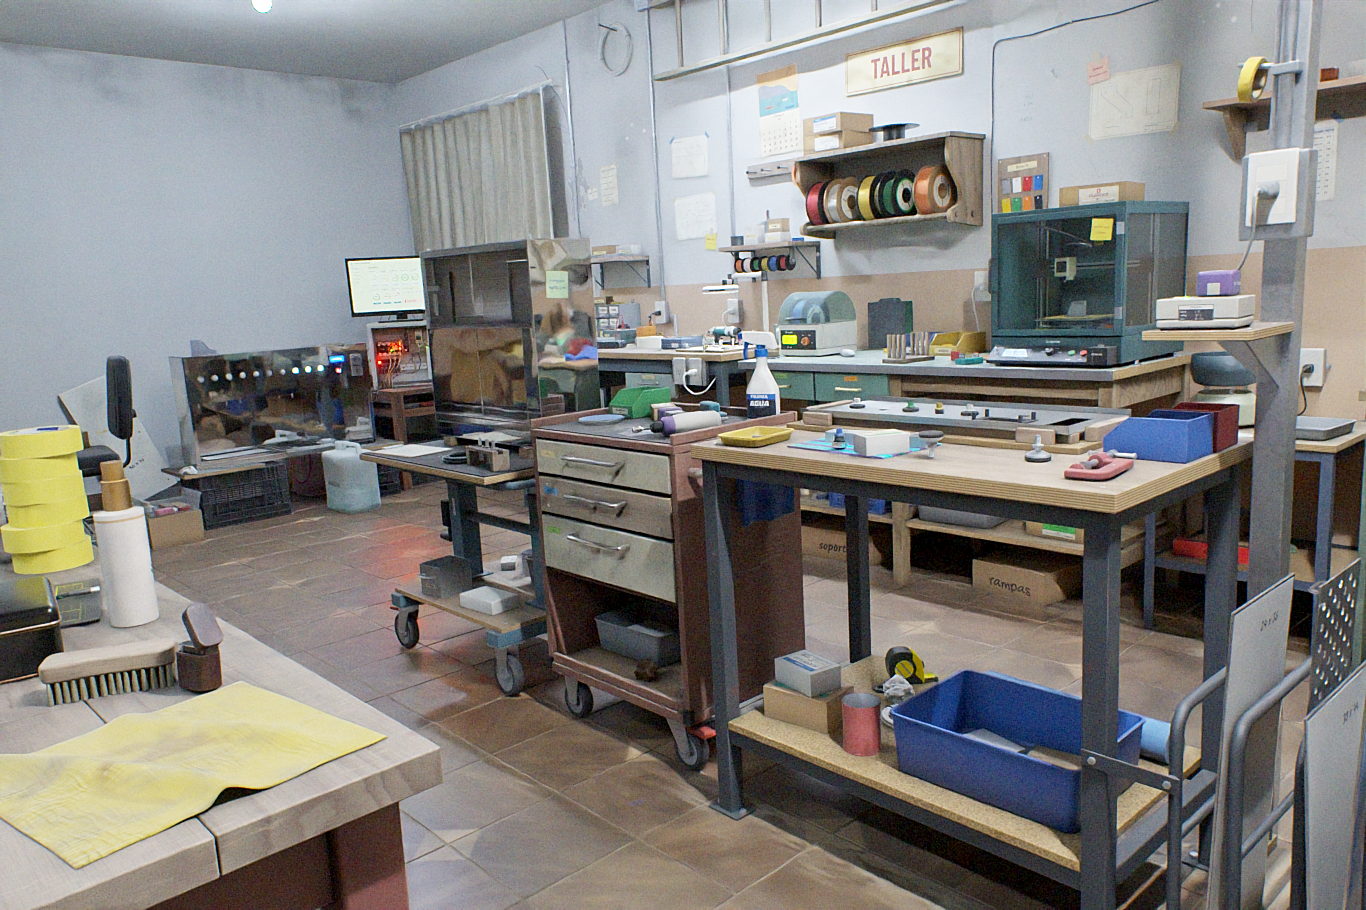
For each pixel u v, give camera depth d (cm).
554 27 567.0
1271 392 172.4
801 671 211.9
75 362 590.5
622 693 252.3
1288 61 161.5
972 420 191.4
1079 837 167.6
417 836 220.6
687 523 228.5
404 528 512.8
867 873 197.9
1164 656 296.9
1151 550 315.9
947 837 208.9
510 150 600.6
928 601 356.1
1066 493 150.7
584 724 271.6
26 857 76.0
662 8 503.0
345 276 693.2
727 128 481.0
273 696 103.2
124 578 127.9
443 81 658.6
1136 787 182.4
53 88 572.0
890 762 195.8
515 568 346.2
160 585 147.8
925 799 181.7
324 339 687.3
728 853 207.2
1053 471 163.2
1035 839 167.6
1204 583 351.5
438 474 290.8
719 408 257.3
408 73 673.9
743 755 249.0
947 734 181.6
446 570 317.9
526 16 549.1
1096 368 311.4
